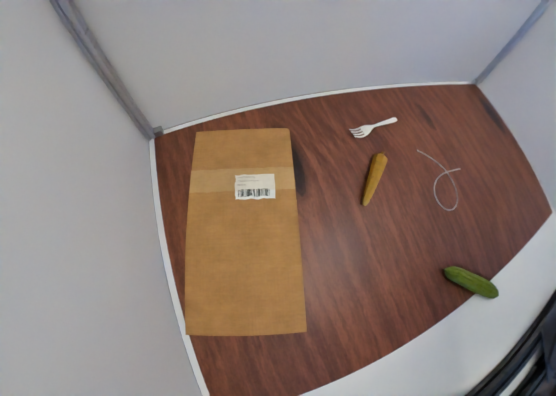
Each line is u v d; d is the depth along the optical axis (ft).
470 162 1.508
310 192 1.328
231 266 1.142
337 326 1.065
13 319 0.242
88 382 0.357
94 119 0.761
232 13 0.866
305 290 1.129
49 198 0.453
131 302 0.716
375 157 1.351
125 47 0.809
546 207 1.422
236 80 1.295
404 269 1.184
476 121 1.710
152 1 0.670
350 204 1.314
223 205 1.258
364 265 1.187
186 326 1.014
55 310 0.366
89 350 0.418
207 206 1.251
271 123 1.496
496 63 1.609
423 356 1.003
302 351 1.013
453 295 1.128
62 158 0.535
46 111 0.469
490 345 1.000
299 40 1.135
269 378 0.953
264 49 1.134
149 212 1.164
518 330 1.022
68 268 0.463
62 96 0.550
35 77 0.411
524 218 1.356
